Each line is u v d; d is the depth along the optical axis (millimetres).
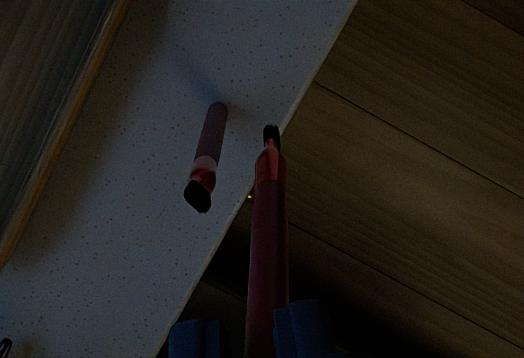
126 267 503
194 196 331
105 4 467
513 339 1437
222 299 1268
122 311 508
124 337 512
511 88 1352
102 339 512
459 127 1364
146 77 480
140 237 499
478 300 1423
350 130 1364
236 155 490
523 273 1413
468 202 1389
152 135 487
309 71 480
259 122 486
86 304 507
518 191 1385
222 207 496
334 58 1341
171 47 477
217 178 492
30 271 503
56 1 467
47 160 459
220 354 190
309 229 1397
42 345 513
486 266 1411
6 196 489
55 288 505
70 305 508
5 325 510
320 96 1353
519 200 1388
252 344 209
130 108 484
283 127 487
